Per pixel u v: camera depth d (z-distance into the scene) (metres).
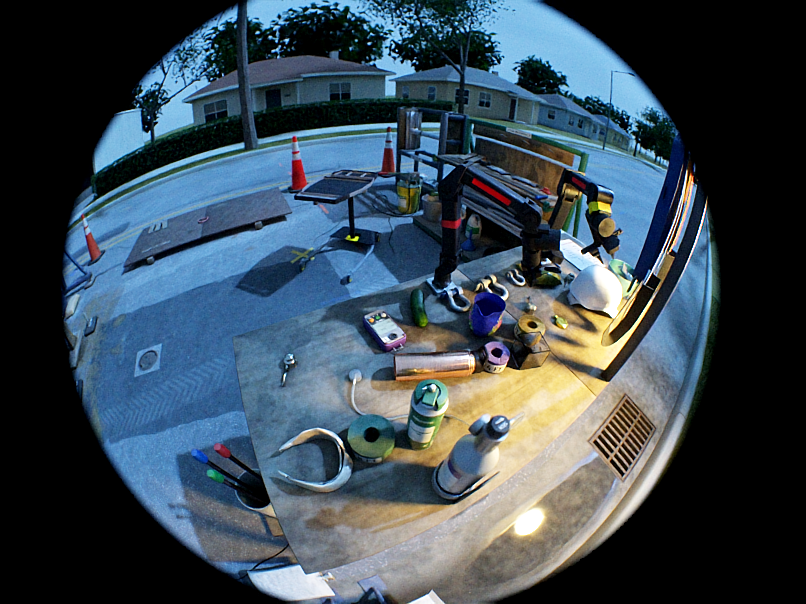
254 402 0.650
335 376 0.730
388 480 0.520
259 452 0.547
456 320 0.902
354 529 0.430
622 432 1.280
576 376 0.717
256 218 3.258
